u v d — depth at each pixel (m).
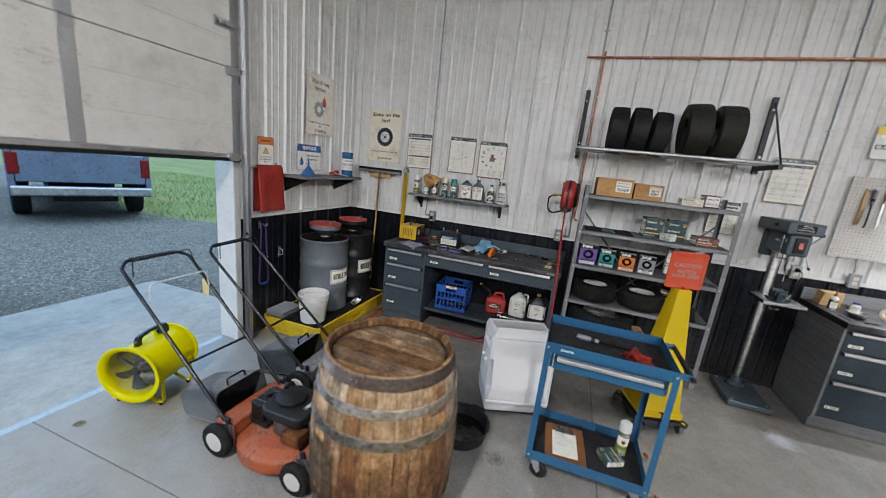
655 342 2.169
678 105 3.323
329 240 3.623
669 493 2.144
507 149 3.871
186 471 1.948
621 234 3.283
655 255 3.613
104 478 1.859
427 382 1.420
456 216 4.218
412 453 1.424
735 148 2.880
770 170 3.192
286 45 3.246
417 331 1.838
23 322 3.235
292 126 3.503
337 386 1.410
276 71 3.216
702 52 3.181
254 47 2.971
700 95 3.256
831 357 2.794
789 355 3.278
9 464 1.879
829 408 2.841
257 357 2.821
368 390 1.362
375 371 1.454
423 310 4.029
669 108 3.348
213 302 4.017
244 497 1.839
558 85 3.601
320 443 1.476
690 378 1.768
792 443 2.709
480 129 3.945
